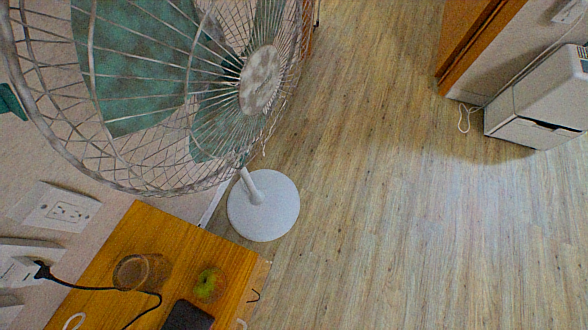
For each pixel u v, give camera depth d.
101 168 0.534
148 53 0.221
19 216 0.392
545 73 1.034
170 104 0.257
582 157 1.274
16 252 0.393
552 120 1.091
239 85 0.278
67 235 0.510
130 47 0.205
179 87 0.260
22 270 0.376
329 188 1.240
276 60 0.324
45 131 0.180
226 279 0.559
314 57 1.714
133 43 0.206
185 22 0.253
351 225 1.147
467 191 1.207
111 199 0.588
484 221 1.135
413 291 1.009
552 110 1.051
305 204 1.204
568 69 0.928
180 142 0.774
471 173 1.253
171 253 0.591
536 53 1.113
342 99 1.520
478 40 1.203
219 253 0.587
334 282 1.035
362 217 1.163
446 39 1.583
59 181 0.458
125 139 0.569
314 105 1.505
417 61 1.659
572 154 1.285
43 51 0.371
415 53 1.698
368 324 0.961
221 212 1.199
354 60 1.685
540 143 1.222
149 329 0.518
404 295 1.004
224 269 0.569
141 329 0.518
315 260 1.079
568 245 1.073
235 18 0.837
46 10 0.359
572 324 0.938
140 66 0.218
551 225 1.116
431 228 1.128
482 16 1.192
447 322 0.955
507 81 1.275
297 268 1.066
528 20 1.019
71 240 0.522
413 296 1.001
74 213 0.467
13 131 0.369
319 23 1.899
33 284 0.437
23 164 0.395
